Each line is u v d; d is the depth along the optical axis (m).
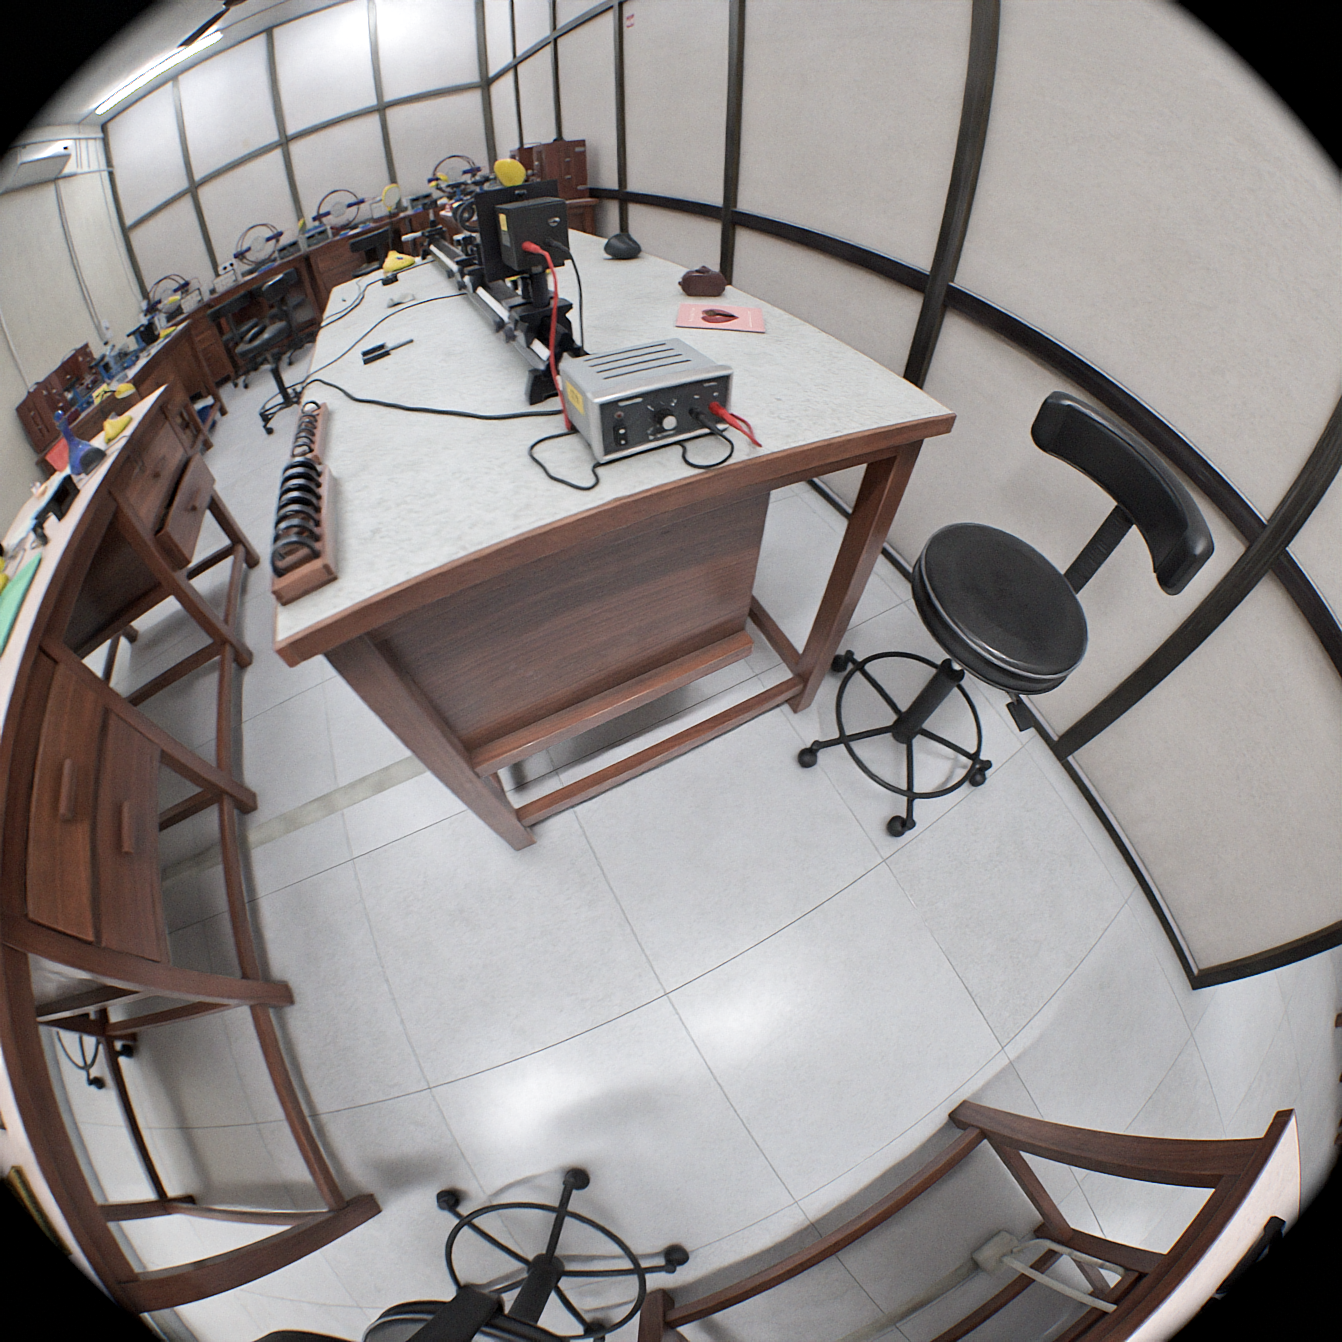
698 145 1.360
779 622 1.513
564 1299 0.469
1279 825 0.550
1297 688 0.490
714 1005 0.953
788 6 0.600
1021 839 1.123
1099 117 0.314
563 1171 0.730
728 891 1.094
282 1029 0.834
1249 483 0.500
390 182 2.899
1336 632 0.361
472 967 0.985
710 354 0.678
